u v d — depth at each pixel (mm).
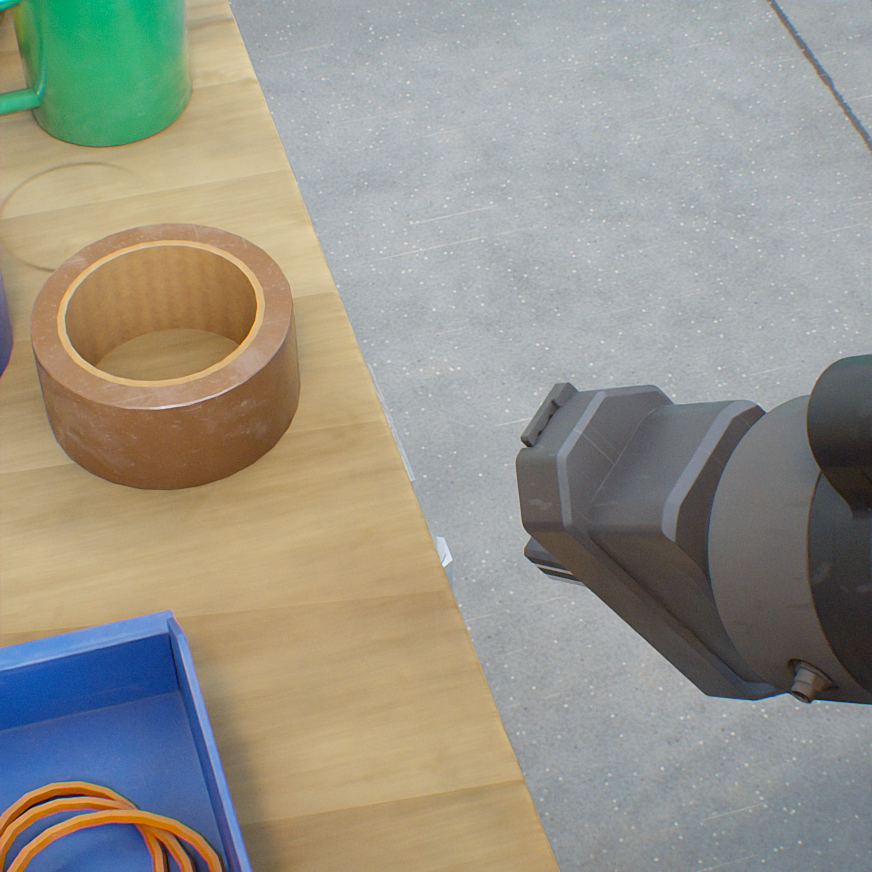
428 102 2231
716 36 2306
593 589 640
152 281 854
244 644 765
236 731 738
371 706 745
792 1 2351
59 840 703
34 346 803
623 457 618
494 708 744
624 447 621
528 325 2000
